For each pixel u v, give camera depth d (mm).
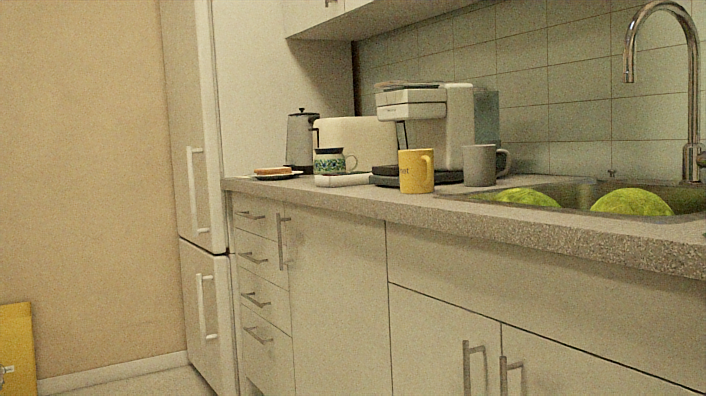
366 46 2472
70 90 2639
